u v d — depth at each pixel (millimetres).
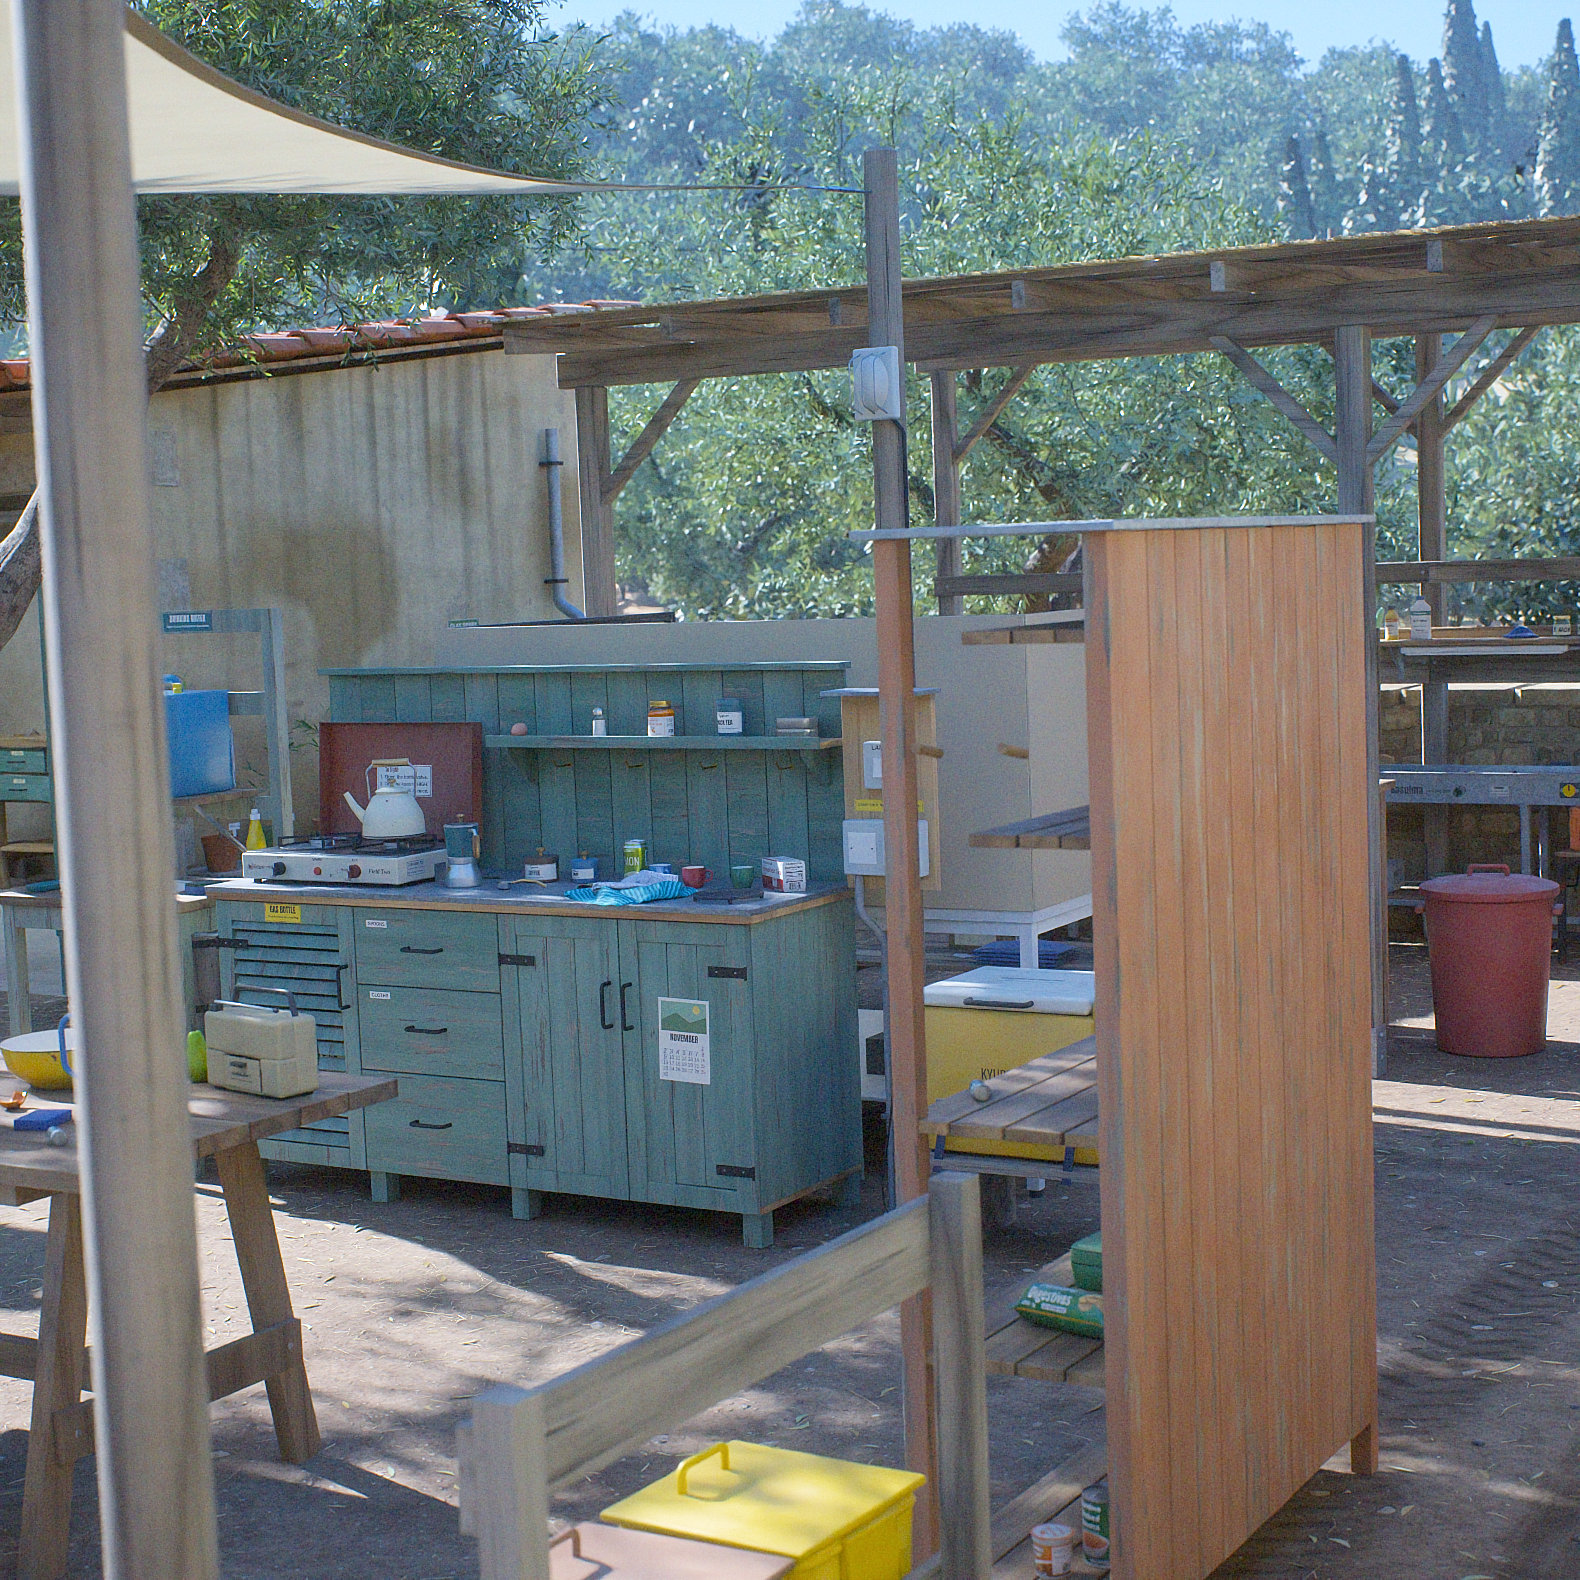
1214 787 4063
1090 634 3728
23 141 2056
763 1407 5292
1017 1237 6519
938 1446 3368
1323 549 4483
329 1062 7140
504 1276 6341
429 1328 5934
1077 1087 4150
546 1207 7008
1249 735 4191
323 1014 7139
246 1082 4854
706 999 6480
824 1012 6728
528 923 6734
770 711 6919
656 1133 6597
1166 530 3886
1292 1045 4381
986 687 6817
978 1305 3358
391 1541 4639
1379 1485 4729
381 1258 6546
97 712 2077
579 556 13184
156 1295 2122
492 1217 6924
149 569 2098
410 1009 6963
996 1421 5153
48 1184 4315
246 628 7824
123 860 2089
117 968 2095
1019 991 6203
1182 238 30354
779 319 9521
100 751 2080
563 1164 6757
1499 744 10925
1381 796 9024
